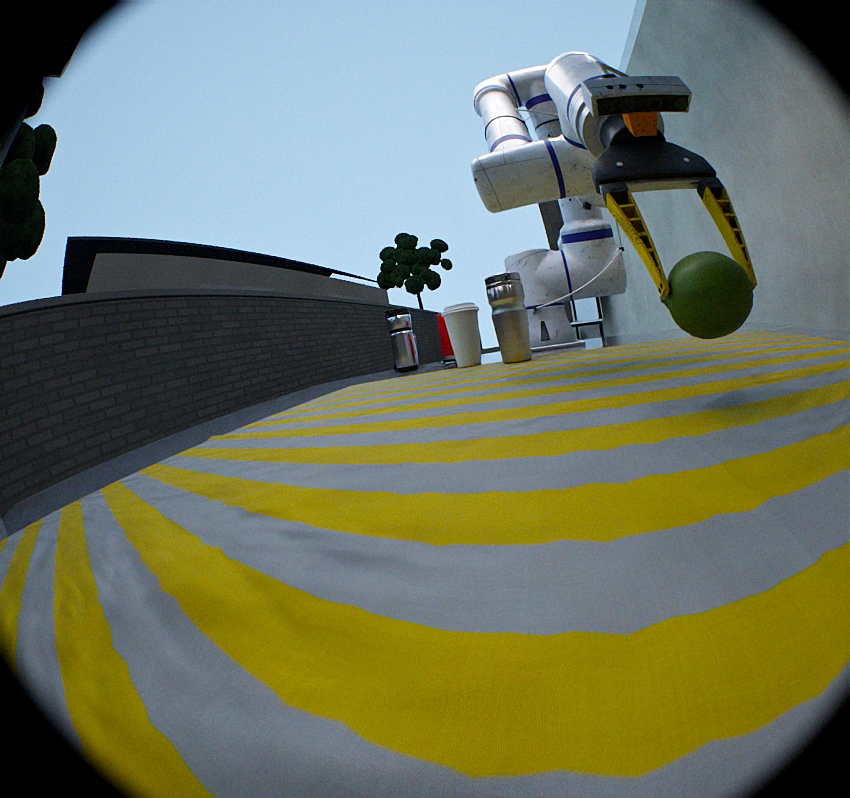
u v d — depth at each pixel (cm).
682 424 12.9
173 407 163.3
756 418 10.0
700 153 69.8
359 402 45.1
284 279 460.5
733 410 12.0
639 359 35.1
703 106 45.9
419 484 14.1
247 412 70.4
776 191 36.3
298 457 21.8
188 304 178.0
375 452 20.1
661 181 14.1
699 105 47.8
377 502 12.9
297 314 317.4
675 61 37.9
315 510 12.8
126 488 18.2
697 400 15.4
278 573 8.2
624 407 18.2
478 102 47.5
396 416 30.2
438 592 7.0
